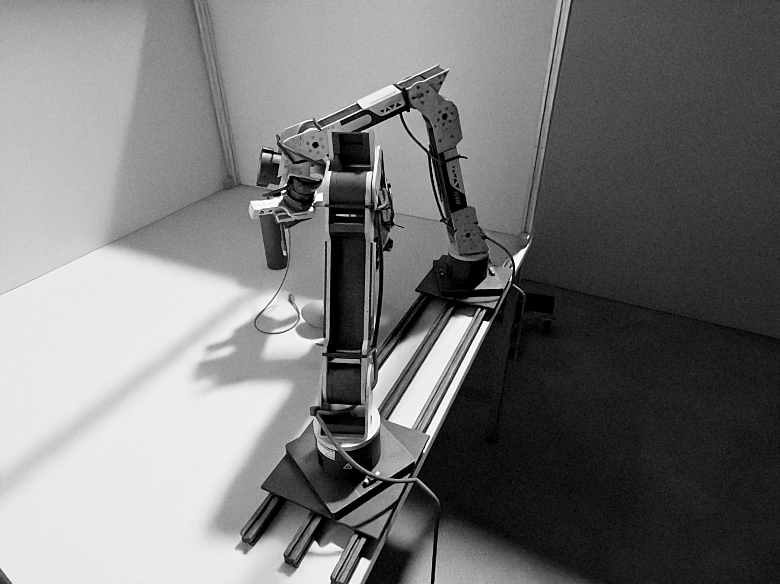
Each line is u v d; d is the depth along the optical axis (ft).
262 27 4.760
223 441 2.660
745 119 6.657
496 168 4.475
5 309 3.706
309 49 4.667
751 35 6.238
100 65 4.164
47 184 3.990
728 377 7.078
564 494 5.505
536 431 6.246
